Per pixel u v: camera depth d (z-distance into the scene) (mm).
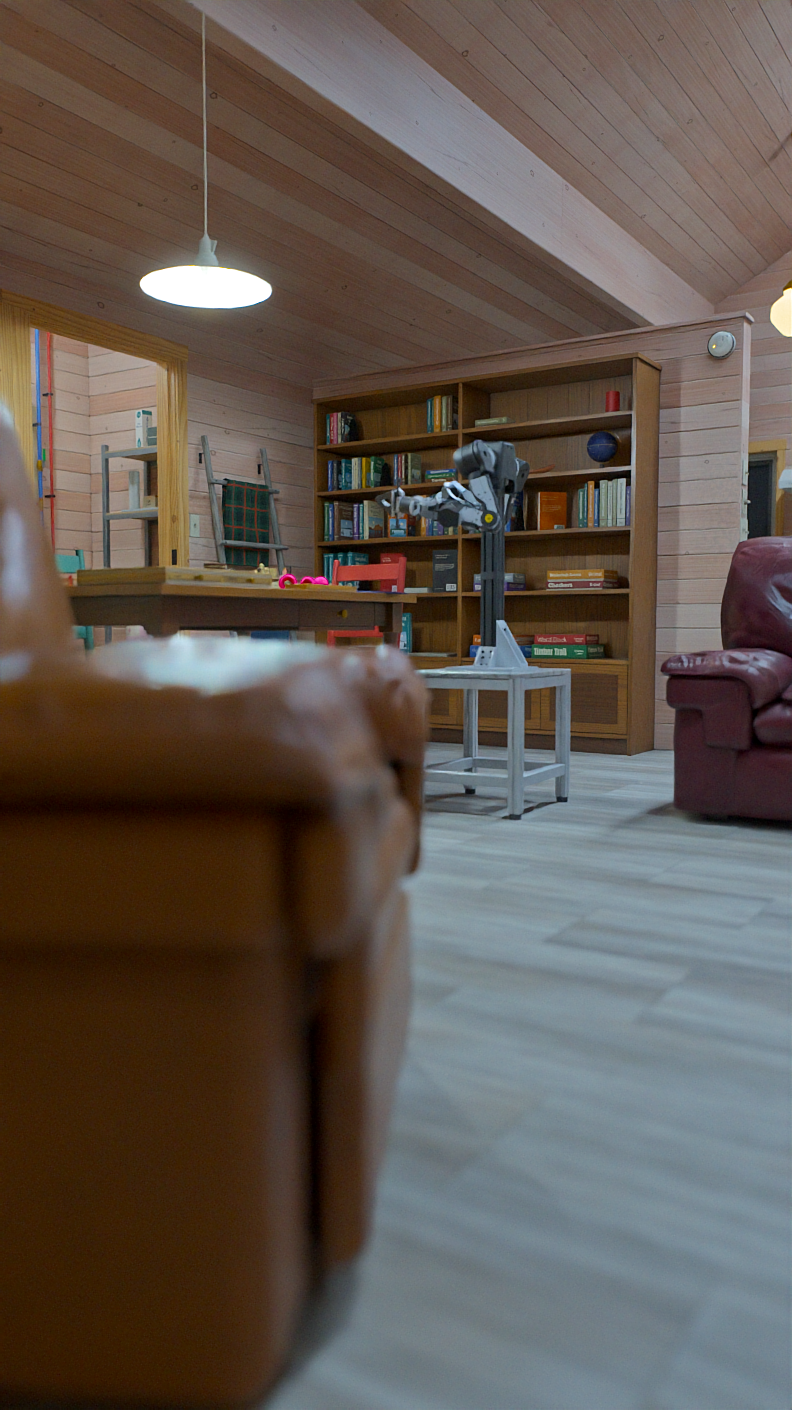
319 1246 971
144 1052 772
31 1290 793
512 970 1943
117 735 721
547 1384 883
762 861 2840
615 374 5337
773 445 8021
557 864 2805
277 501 6194
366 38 4275
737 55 5537
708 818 3445
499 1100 1411
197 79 4213
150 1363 789
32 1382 800
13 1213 790
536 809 3645
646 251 6962
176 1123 774
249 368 5952
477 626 5750
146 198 4671
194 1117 773
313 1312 975
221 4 3576
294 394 6288
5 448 1568
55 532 6499
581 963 1983
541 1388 878
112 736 721
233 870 735
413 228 5689
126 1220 783
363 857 788
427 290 6291
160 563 5598
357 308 6147
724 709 3275
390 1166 1239
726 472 5132
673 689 3359
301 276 5649
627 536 5405
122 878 742
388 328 6486
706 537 5202
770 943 2107
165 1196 779
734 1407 857
